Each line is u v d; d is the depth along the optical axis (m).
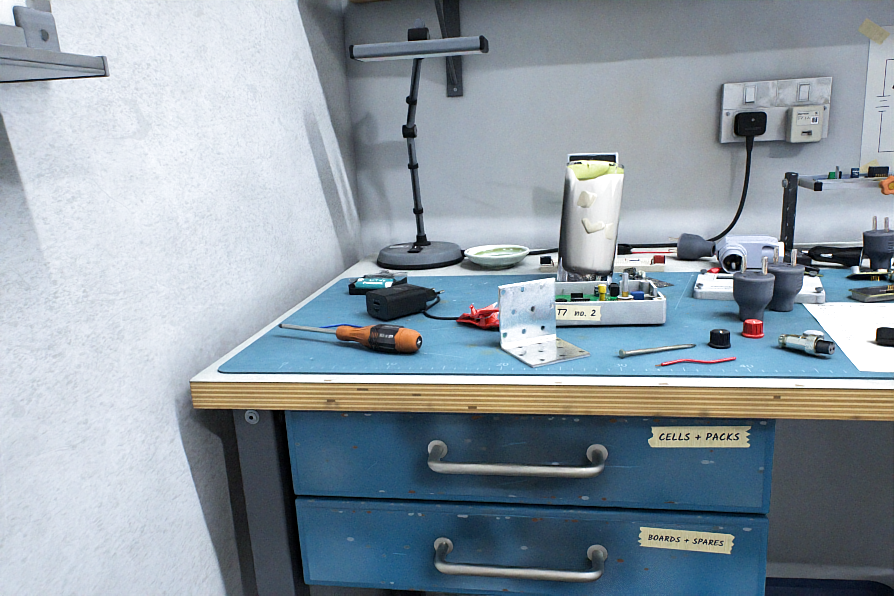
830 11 0.999
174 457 0.621
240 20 0.757
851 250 0.868
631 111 1.075
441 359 0.618
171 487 0.616
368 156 1.158
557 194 1.125
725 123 1.043
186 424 0.640
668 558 0.607
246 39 0.771
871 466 1.157
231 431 0.726
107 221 0.534
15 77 0.404
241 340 0.750
